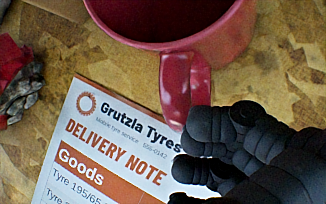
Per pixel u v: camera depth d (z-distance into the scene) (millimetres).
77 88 236
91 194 233
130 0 175
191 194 206
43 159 250
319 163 59
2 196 271
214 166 128
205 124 104
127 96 223
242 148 107
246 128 99
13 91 219
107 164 228
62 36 243
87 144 233
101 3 136
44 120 249
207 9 199
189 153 122
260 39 191
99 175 230
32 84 236
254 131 98
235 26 120
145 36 188
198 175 127
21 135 259
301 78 183
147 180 217
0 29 269
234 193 65
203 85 186
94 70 232
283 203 56
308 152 64
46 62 248
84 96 234
